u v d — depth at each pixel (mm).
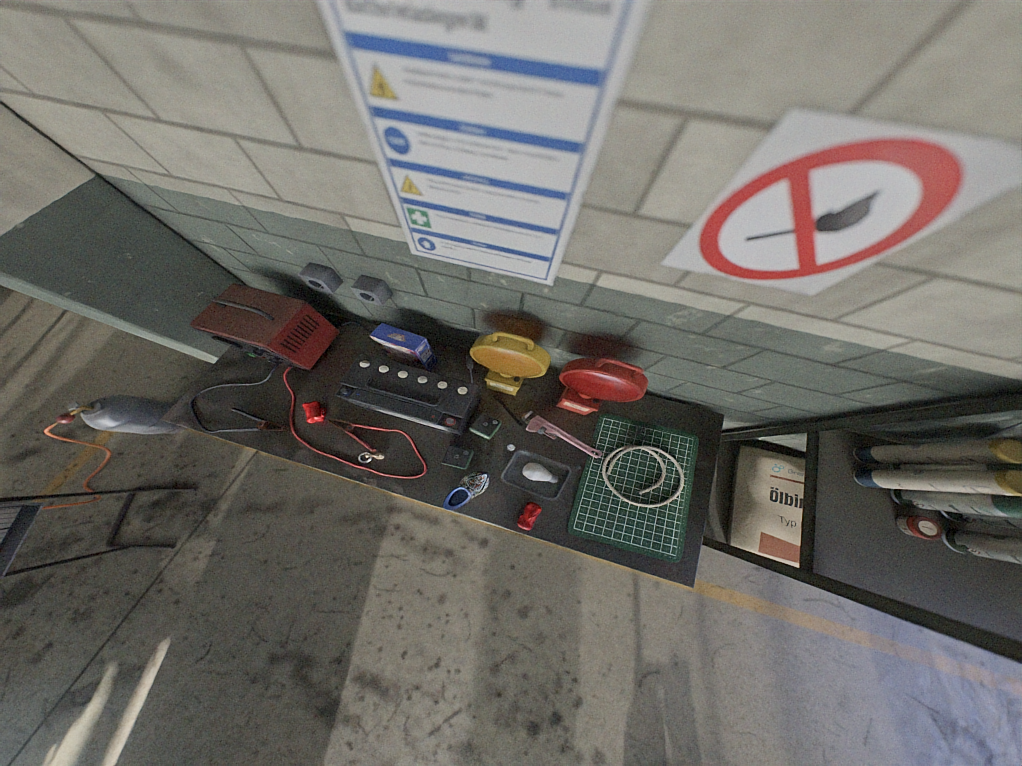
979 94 235
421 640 1381
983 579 679
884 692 1324
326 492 1631
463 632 1395
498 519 833
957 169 277
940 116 251
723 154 319
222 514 1583
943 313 423
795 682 1335
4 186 589
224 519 1574
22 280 656
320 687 1313
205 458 1697
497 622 1411
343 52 325
